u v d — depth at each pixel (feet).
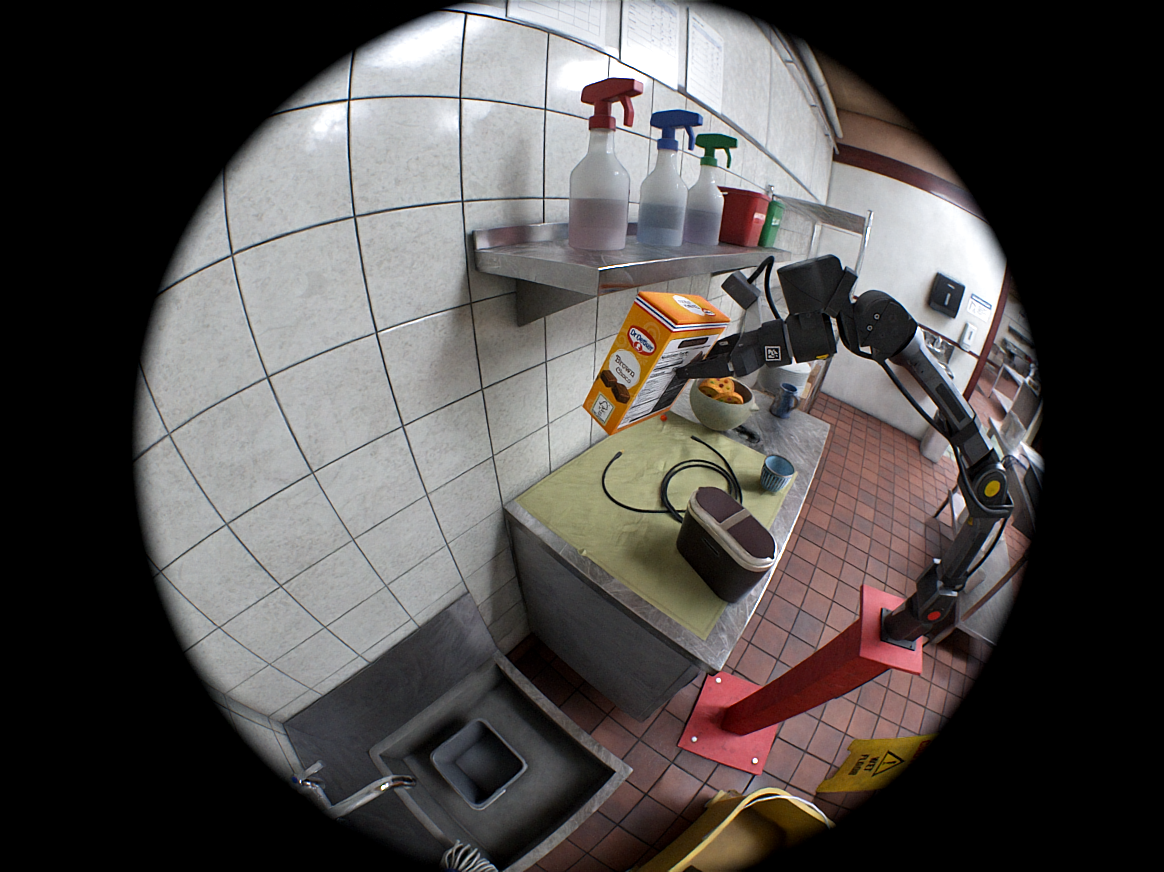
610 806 2.692
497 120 1.195
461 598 2.611
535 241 1.672
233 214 0.634
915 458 7.977
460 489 2.149
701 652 1.719
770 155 3.497
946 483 7.094
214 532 0.980
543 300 1.685
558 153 1.531
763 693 2.862
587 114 1.497
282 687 1.441
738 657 4.214
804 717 3.366
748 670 4.042
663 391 1.549
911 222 6.197
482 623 3.036
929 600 1.256
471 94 1.030
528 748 3.143
